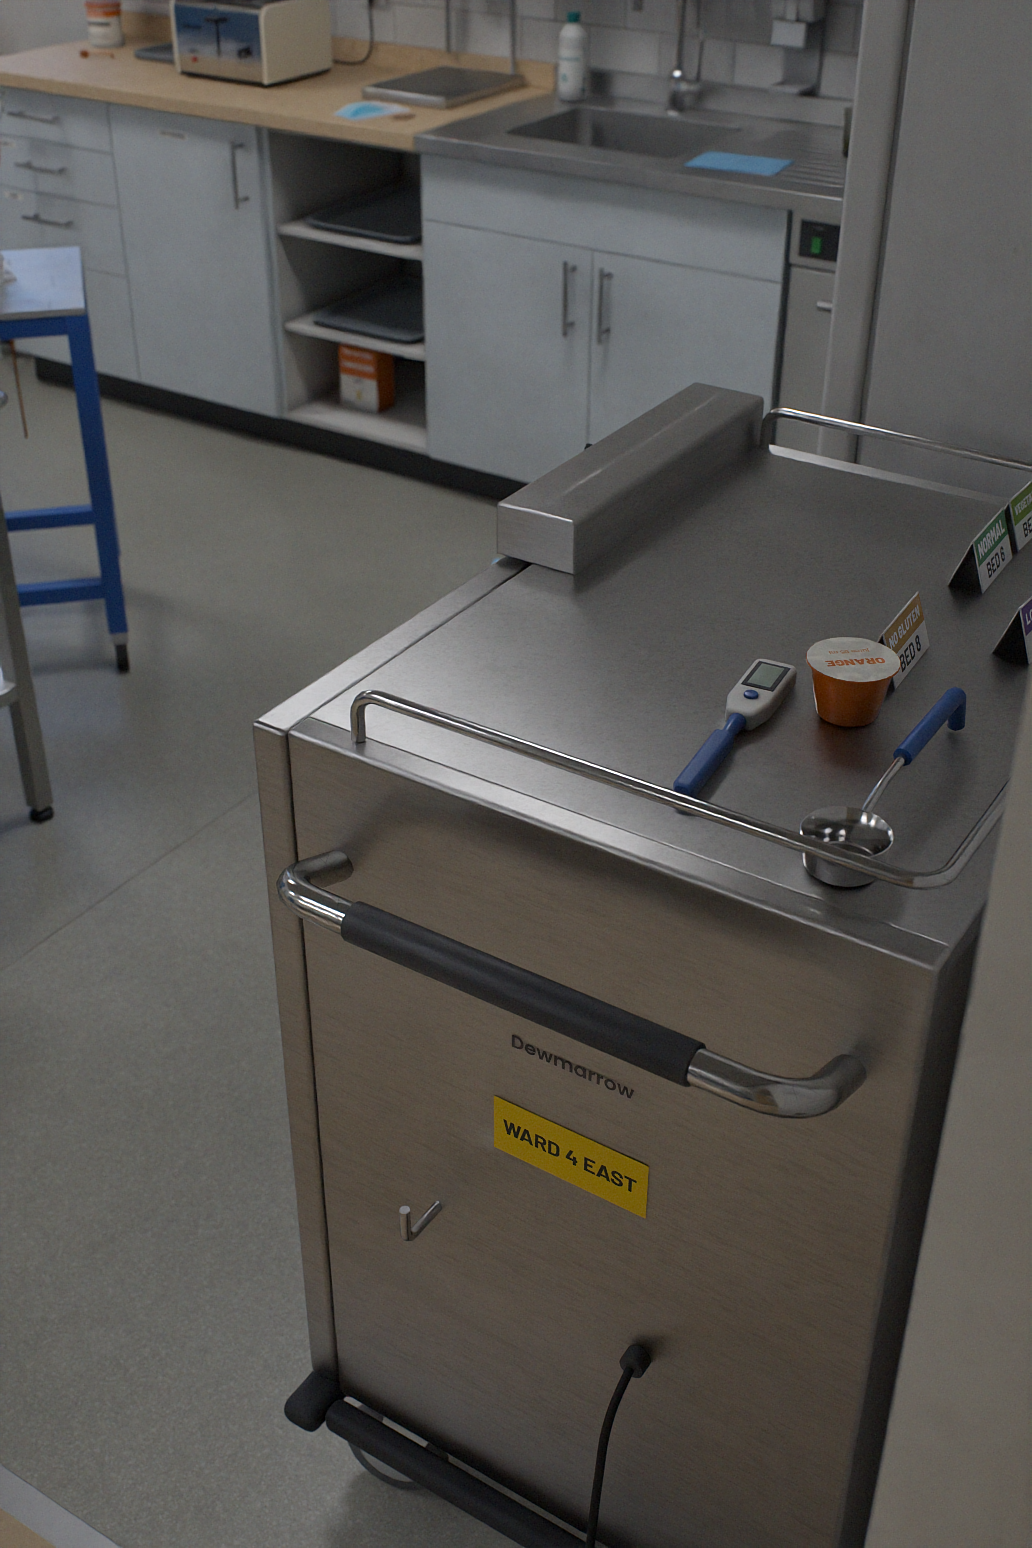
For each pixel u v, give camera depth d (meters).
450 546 4.110
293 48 4.315
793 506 1.750
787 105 3.991
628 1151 1.372
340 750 1.347
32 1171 2.371
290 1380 2.080
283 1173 2.370
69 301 3.193
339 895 1.428
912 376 2.075
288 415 4.546
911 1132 1.202
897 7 1.890
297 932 1.489
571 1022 1.188
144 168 4.404
